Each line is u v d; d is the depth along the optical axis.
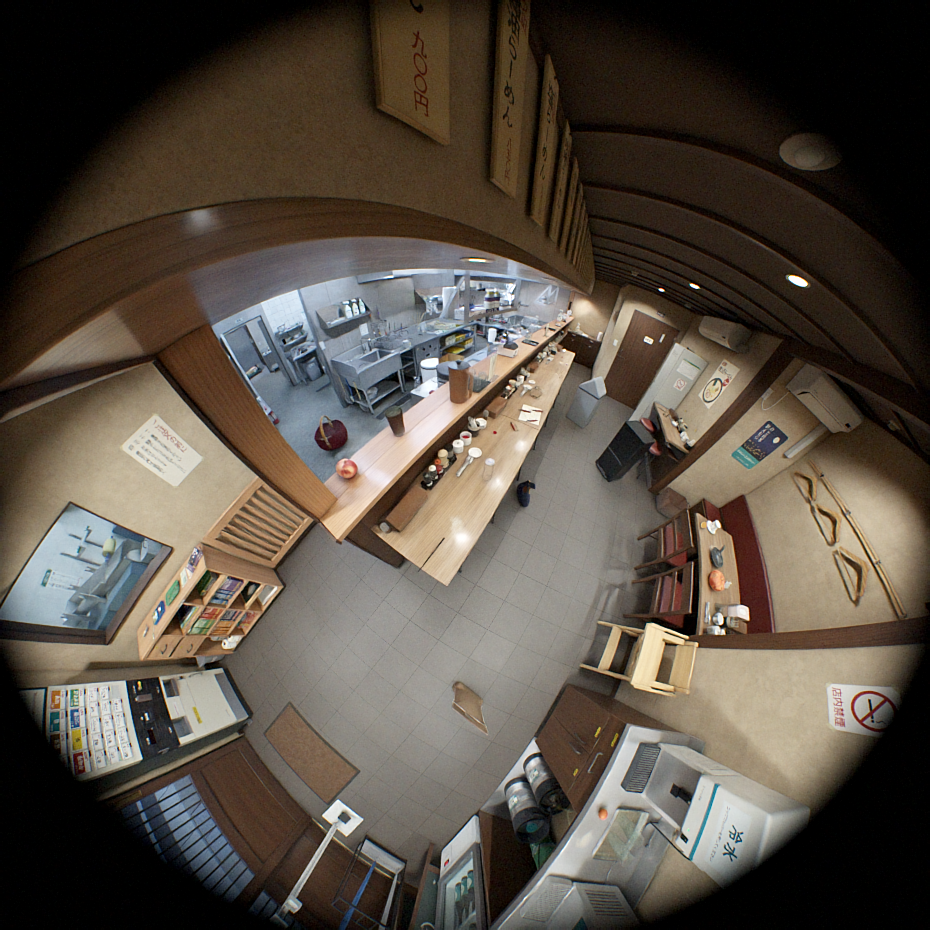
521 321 4.655
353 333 2.509
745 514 1.009
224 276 0.051
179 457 0.519
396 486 1.079
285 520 1.410
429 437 0.949
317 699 0.779
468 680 1.058
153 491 0.385
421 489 1.117
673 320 1.826
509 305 1.477
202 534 0.724
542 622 1.349
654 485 2.055
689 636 0.612
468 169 0.089
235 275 0.060
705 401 1.332
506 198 0.156
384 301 2.593
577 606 1.406
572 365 4.579
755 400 0.678
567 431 2.832
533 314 4.713
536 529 1.902
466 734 0.742
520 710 0.865
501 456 1.361
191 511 0.637
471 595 1.522
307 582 1.451
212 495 0.777
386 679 1.018
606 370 3.319
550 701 0.888
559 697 0.900
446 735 0.733
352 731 0.658
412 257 0.258
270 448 0.403
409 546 0.976
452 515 1.092
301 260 0.102
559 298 3.967
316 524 1.843
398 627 1.318
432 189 0.092
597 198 0.320
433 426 0.999
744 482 1.070
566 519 1.961
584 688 0.912
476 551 1.772
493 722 0.809
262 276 0.095
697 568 1.271
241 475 0.969
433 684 1.027
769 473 0.781
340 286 1.849
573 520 1.951
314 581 1.470
